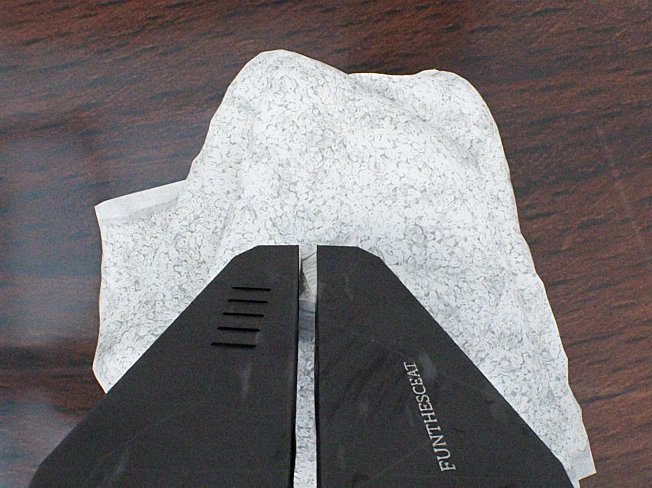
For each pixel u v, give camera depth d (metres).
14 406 0.186
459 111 0.176
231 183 0.178
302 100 0.156
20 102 0.198
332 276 0.098
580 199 0.203
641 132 0.207
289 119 0.156
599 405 0.194
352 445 0.063
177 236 0.169
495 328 0.166
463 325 0.147
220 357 0.077
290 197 0.158
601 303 0.199
